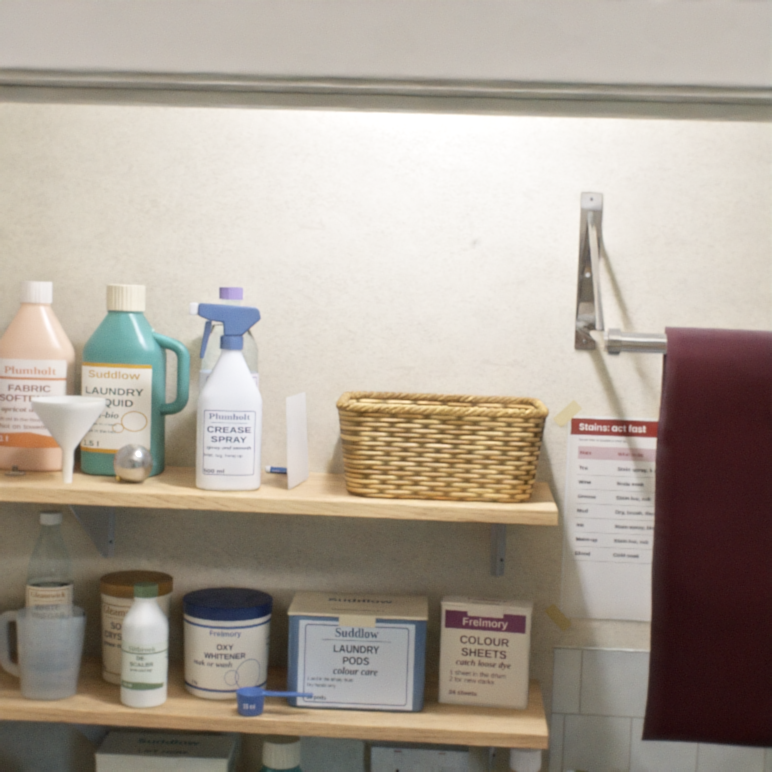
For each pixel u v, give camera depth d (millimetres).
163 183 2012
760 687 1578
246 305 2019
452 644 1894
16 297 2041
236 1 1078
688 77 1060
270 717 1818
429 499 1810
